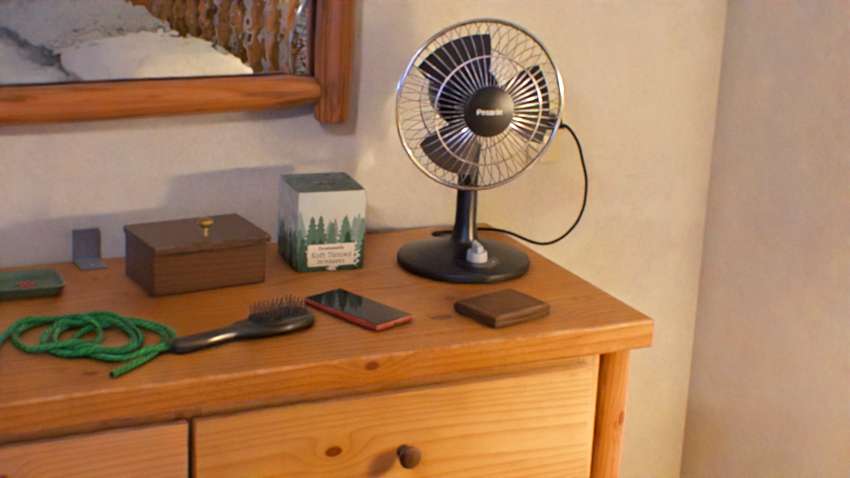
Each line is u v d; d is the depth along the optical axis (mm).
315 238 2629
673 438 3310
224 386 2224
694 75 3090
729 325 3154
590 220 3077
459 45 2570
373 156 2844
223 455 2270
